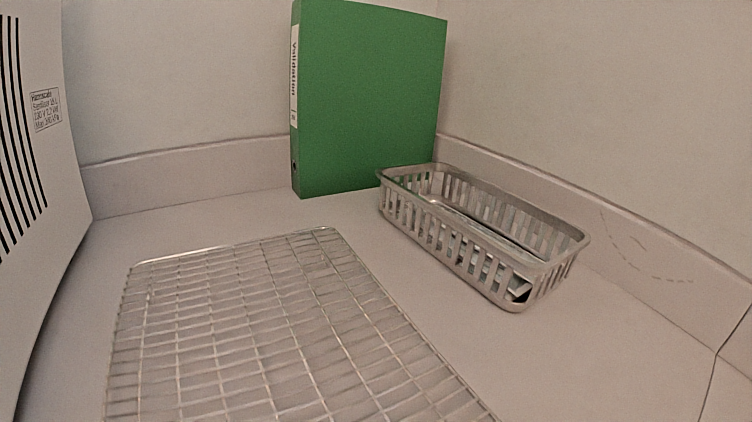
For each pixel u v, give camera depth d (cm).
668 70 24.3
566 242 32.9
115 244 32.8
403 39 46.0
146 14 31.6
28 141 17.0
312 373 21.7
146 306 22.7
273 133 51.5
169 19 33.9
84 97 31.3
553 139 41.6
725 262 21.8
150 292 26.5
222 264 32.5
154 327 22.7
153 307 22.9
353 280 32.4
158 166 40.5
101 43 29.5
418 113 54.2
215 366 20.7
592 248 36.1
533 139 44.7
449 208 47.2
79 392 14.6
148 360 19.5
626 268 31.9
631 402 18.3
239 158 47.4
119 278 27.4
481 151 51.4
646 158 29.7
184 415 16.3
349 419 18.5
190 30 36.5
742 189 19.3
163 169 41.2
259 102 47.8
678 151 25.8
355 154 51.2
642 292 30.0
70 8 23.8
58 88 22.3
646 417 16.7
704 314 22.5
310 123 44.7
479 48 49.5
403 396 20.5
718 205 22.2
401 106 51.7
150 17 32.1
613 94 31.7
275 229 40.5
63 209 24.2
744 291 18.1
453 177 47.6
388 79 48.1
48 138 21.0
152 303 24.6
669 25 22.2
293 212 45.4
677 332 24.8
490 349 24.8
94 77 31.1
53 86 21.1
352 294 28.2
